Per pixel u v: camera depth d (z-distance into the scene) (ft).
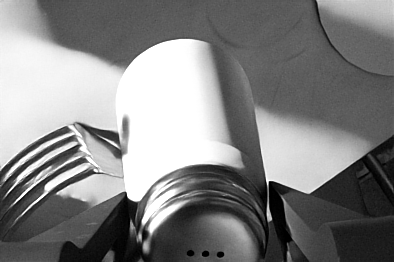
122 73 1.484
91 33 1.407
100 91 1.490
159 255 0.649
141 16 1.425
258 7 1.511
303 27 1.582
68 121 1.504
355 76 1.719
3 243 0.523
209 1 1.461
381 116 1.829
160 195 0.649
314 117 1.748
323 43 1.628
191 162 0.690
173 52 0.877
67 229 0.617
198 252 0.650
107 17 1.400
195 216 0.632
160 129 0.732
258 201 0.689
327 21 1.585
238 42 1.543
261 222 0.651
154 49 0.902
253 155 0.724
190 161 0.692
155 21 1.443
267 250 3.274
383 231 0.501
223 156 0.698
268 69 1.614
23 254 0.508
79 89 1.469
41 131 1.494
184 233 0.639
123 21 1.417
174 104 0.764
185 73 0.823
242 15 1.508
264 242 0.656
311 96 1.706
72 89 1.464
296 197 0.665
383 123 1.846
